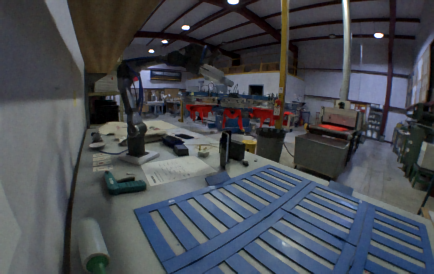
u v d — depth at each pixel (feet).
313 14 18.898
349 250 0.905
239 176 2.138
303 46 30.638
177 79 47.801
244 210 1.461
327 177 8.736
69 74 2.199
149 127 4.079
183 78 49.610
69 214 1.338
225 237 1.137
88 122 4.617
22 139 0.625
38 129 0.886
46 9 0.777
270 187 1.877
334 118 11.201
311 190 1.796
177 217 1.324
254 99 17.721
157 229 1.163
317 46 28.273
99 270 0.649
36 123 0.852
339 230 1.124
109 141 3.402
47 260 0.582
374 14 13.325
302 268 0.851
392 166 10.347
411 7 8.679
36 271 0.434
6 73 0.434
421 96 9.709
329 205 1.484
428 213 3.517
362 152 14.250
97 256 0.700
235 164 2.560
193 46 1.896
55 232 0.843
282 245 1.046
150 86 43.976
